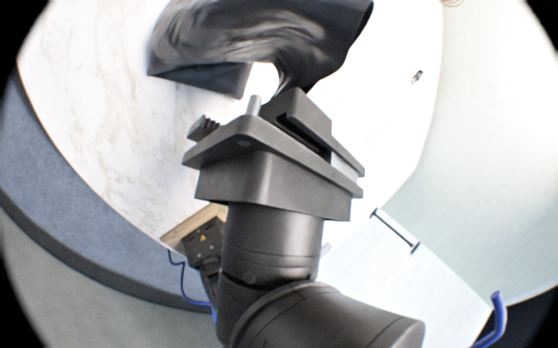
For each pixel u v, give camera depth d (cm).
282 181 6.5
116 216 87.7
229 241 8.0
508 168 46.7
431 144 95.4
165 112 18.5
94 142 13.7
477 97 50.4
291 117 6.8
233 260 7.5
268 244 7.3
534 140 25.2
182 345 134.2
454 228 102.7
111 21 7.6
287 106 7.1
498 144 49.2
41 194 37.7
